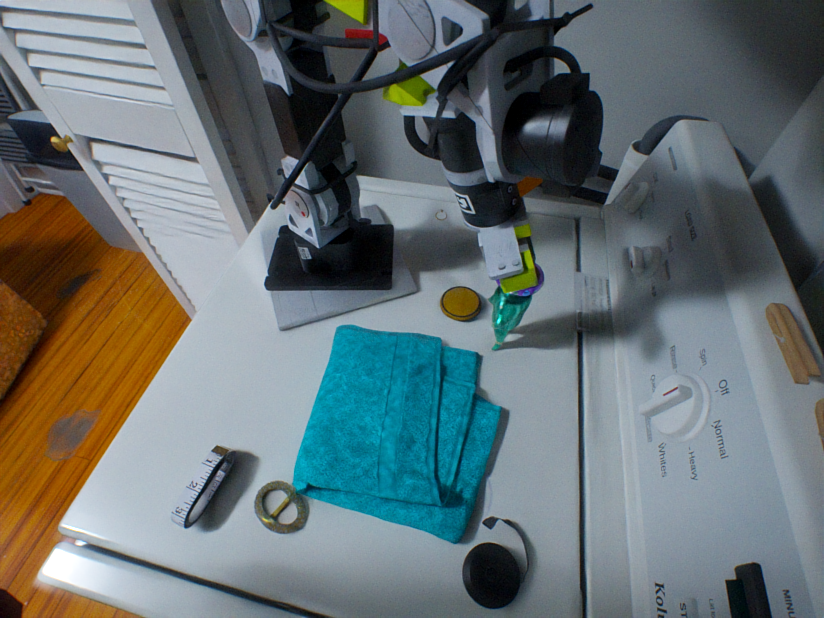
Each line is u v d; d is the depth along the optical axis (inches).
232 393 19.87
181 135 27.36
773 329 13.79
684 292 17.53
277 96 15.87
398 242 26.02
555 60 25.25
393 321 22.35
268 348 21.39
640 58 24.13
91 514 16.63
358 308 22.90
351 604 14.78
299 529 16.28
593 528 16.23
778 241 24.18
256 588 15.13
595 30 23.57
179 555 15.74
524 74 10.97
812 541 10.13
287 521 16.46
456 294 22.94
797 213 23.00
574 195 30.43
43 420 56.93
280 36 13.76
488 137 10.68
